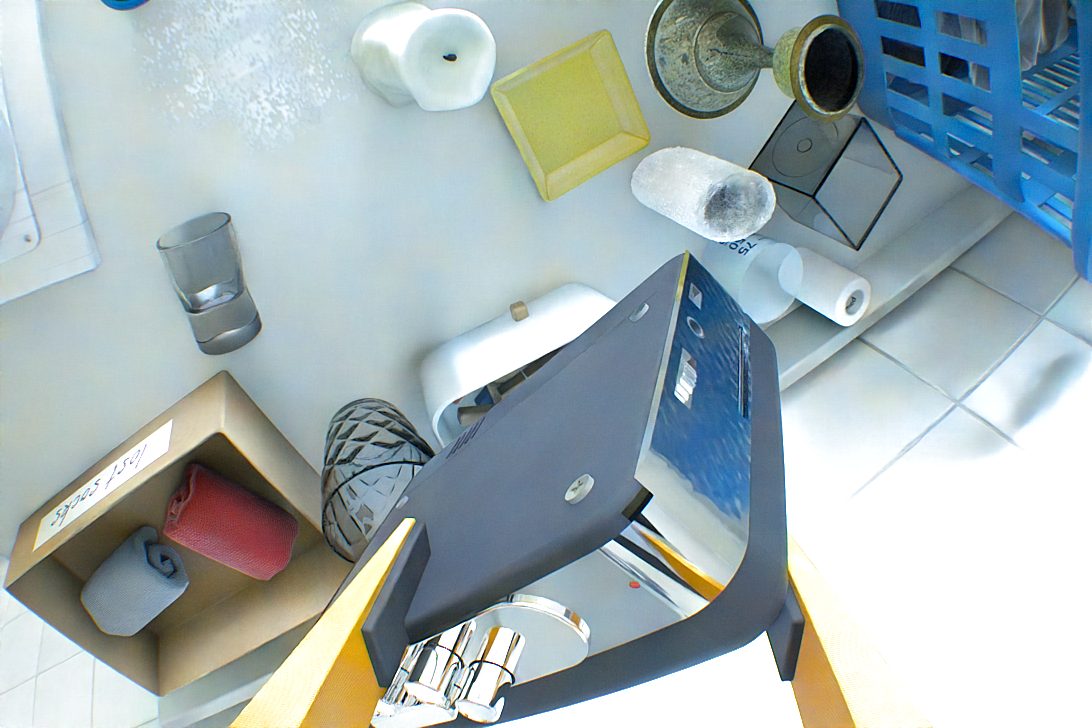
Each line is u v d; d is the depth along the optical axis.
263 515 0.391
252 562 0.384
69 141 0.272
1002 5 0.274
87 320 0.321
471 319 0.437
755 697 0.349
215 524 0.361
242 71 0.302
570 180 0.400
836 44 0.322
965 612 0.328
